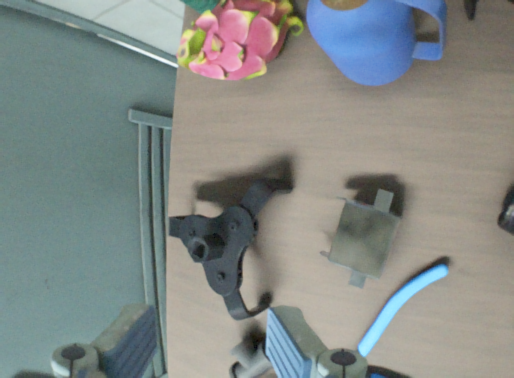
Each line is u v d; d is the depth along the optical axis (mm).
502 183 205
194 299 363
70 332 482
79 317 502
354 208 241
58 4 422
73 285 500
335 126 279
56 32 471
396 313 249
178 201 374
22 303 413
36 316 431
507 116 201
